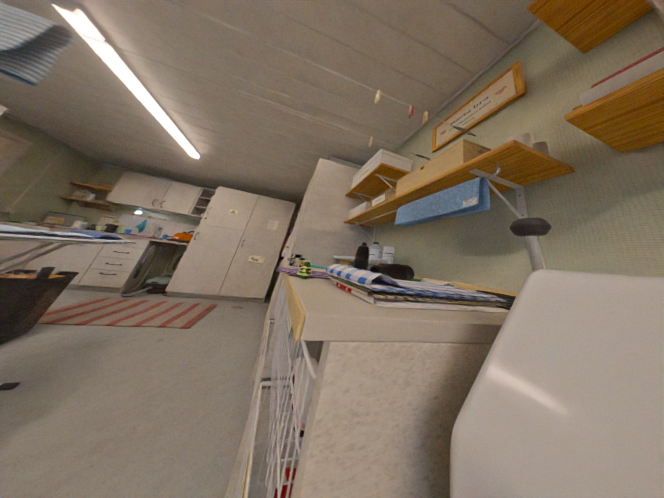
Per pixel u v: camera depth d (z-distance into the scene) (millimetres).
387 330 168
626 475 66
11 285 902
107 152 2149
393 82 870
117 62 921
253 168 2016
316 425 133
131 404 685
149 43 852
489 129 651
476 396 110
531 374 104
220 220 2272
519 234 199
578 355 99
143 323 1297
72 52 952
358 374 151
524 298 143
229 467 534
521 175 446
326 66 841
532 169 418
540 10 397
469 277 555
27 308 939
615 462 70
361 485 132
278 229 2468
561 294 130
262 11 680
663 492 61
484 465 87
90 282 1772
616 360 90
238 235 2293
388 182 1037
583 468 72
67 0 723
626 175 344
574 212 392
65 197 2140
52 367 804
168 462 525
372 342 161
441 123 895
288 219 2546
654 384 79
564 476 73
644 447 69
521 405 96
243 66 897
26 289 927
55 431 562
